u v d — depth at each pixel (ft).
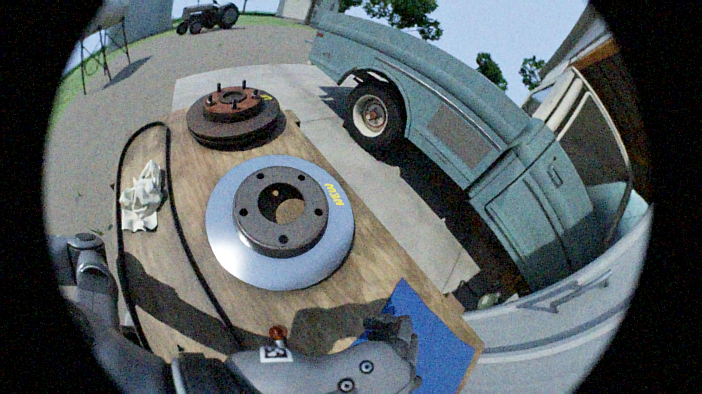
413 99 3.770
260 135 1.375
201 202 0.924
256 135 1.331
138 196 0.574
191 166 1.024
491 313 1.433
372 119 5.457
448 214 5.702
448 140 3.557
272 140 1.496
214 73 6.271
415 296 1.063
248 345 0.564
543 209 2.171
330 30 4.390
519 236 2.752
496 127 2.616
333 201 1.227
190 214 0.843
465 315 1.825
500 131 2.579
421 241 4.521
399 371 0.189
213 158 1.149
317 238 0.949
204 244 0.791
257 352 0.165
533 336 0.588
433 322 0.957
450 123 3.367
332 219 1.138
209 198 0.885
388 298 1.007
